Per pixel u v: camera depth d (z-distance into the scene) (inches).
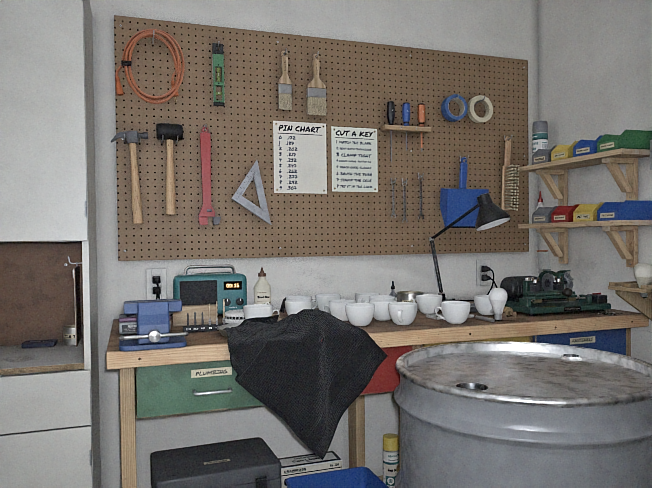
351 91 91.91
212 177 84.93
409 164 95.46
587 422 44.28
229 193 85.78
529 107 104.14
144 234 81.92
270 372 62.86
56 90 63.75
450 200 95.31
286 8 89.11
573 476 44.33
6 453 62.66
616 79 87.79
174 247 83.30
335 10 91.74
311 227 90.05
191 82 83.74
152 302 57.58
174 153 83.11
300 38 89.02
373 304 73.45
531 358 63.42
